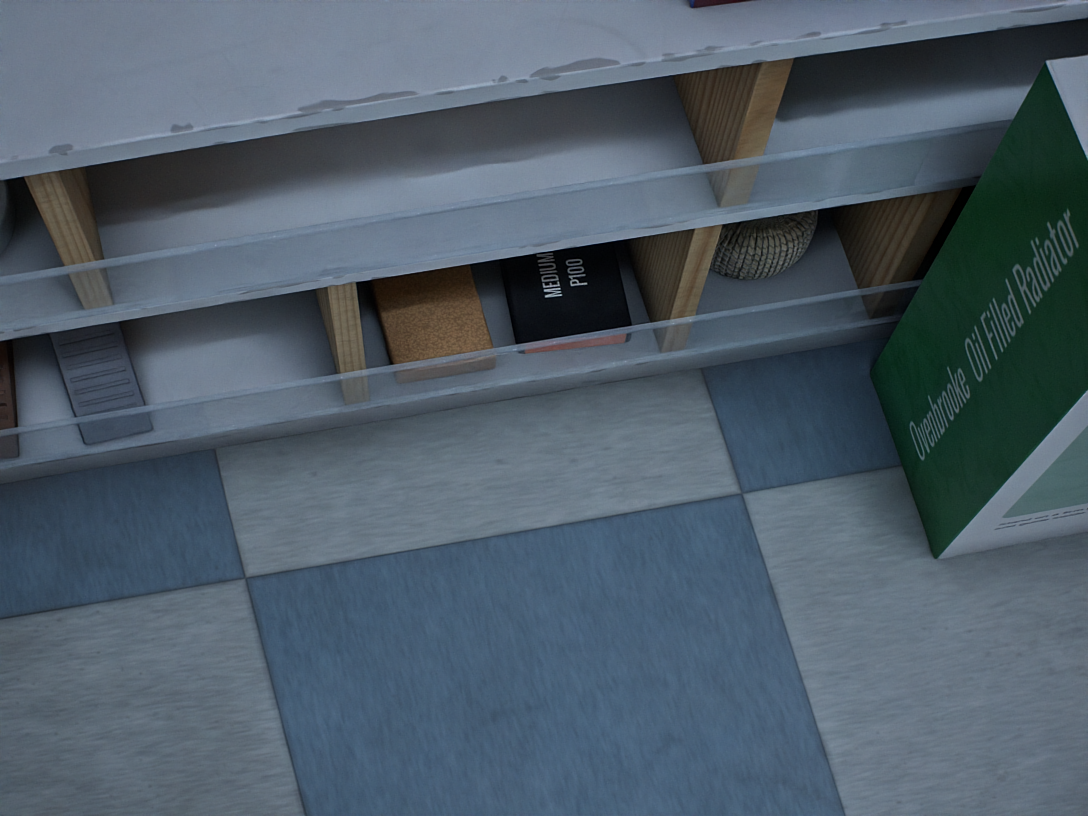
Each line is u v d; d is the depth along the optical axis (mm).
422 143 1208
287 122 962
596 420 1449
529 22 977
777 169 1210
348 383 1367
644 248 1390
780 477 1439
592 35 976
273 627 1390
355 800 1351
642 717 1377
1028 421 1172
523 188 1200
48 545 1404
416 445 1438
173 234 1183
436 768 1361
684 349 1432
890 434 1452
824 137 1218
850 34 983
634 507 1428
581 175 1204
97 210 1187
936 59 1240
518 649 1390
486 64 968
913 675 1393
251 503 1420
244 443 1433
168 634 1386
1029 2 991
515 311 1410
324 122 970
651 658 1391
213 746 1361
